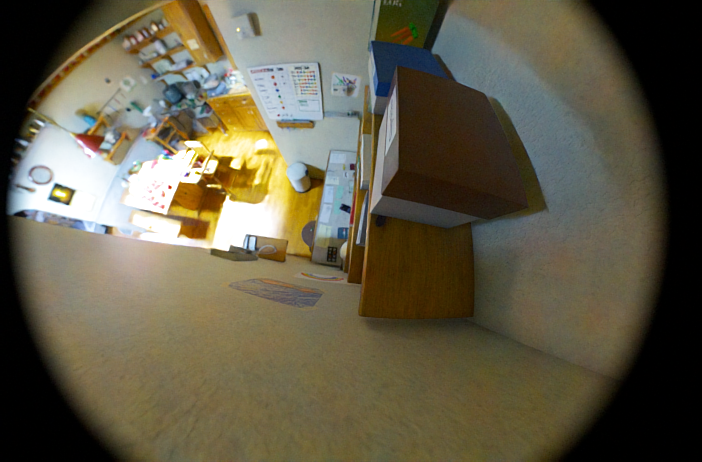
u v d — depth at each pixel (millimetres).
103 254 166
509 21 115
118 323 66
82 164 940
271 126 1371
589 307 60
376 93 291
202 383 60
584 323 60
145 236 2059
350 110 1125
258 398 64
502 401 53
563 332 76
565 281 89
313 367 105
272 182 2356
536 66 105
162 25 877
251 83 913
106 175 1309
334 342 151
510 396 54
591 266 67
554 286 100
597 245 64
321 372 100
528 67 117
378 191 220
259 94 1003
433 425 50
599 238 63
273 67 794
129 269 167
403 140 135
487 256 212
